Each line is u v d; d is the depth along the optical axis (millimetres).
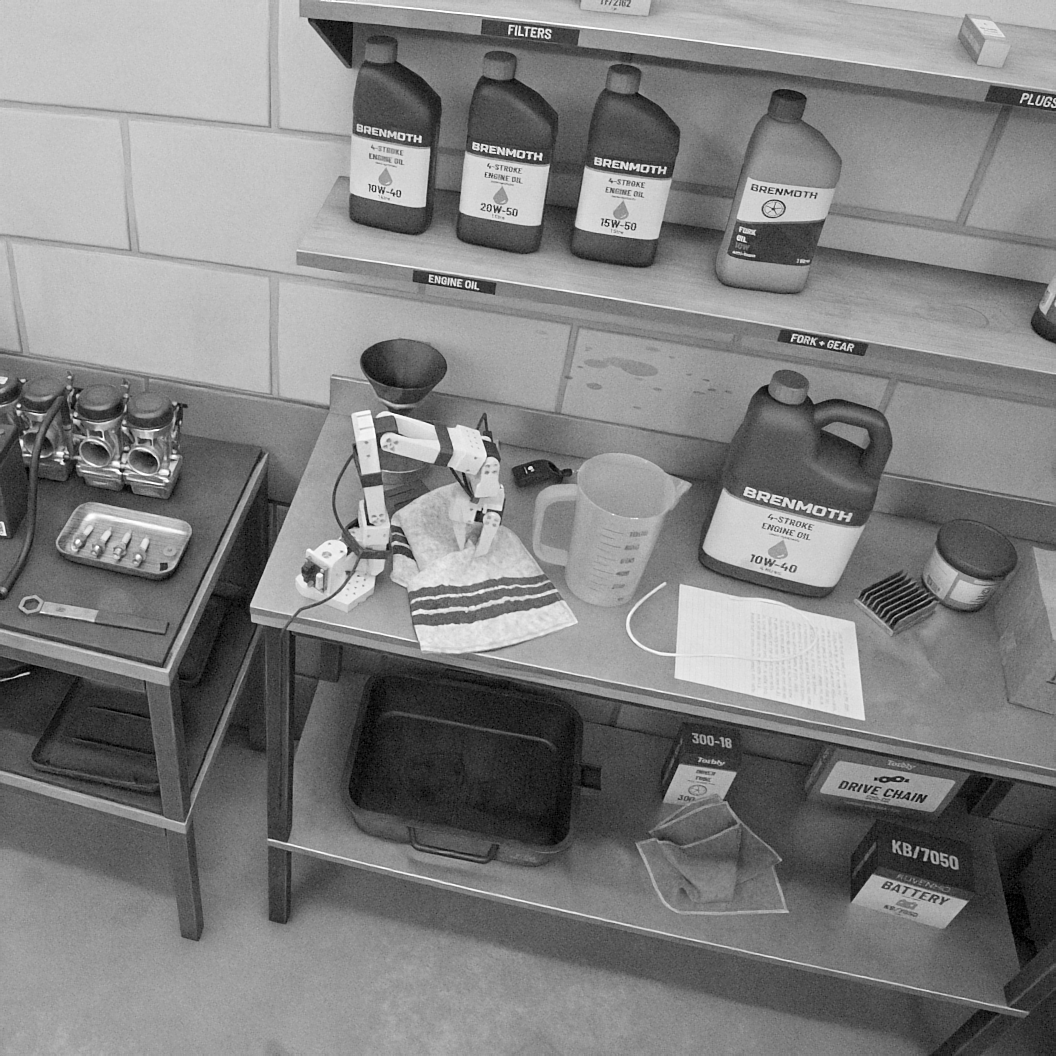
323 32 1169
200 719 1827
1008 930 1631
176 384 1777
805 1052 1776
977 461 1437
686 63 1230
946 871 1589
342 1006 1864
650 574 1431
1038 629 1217
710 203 1329
